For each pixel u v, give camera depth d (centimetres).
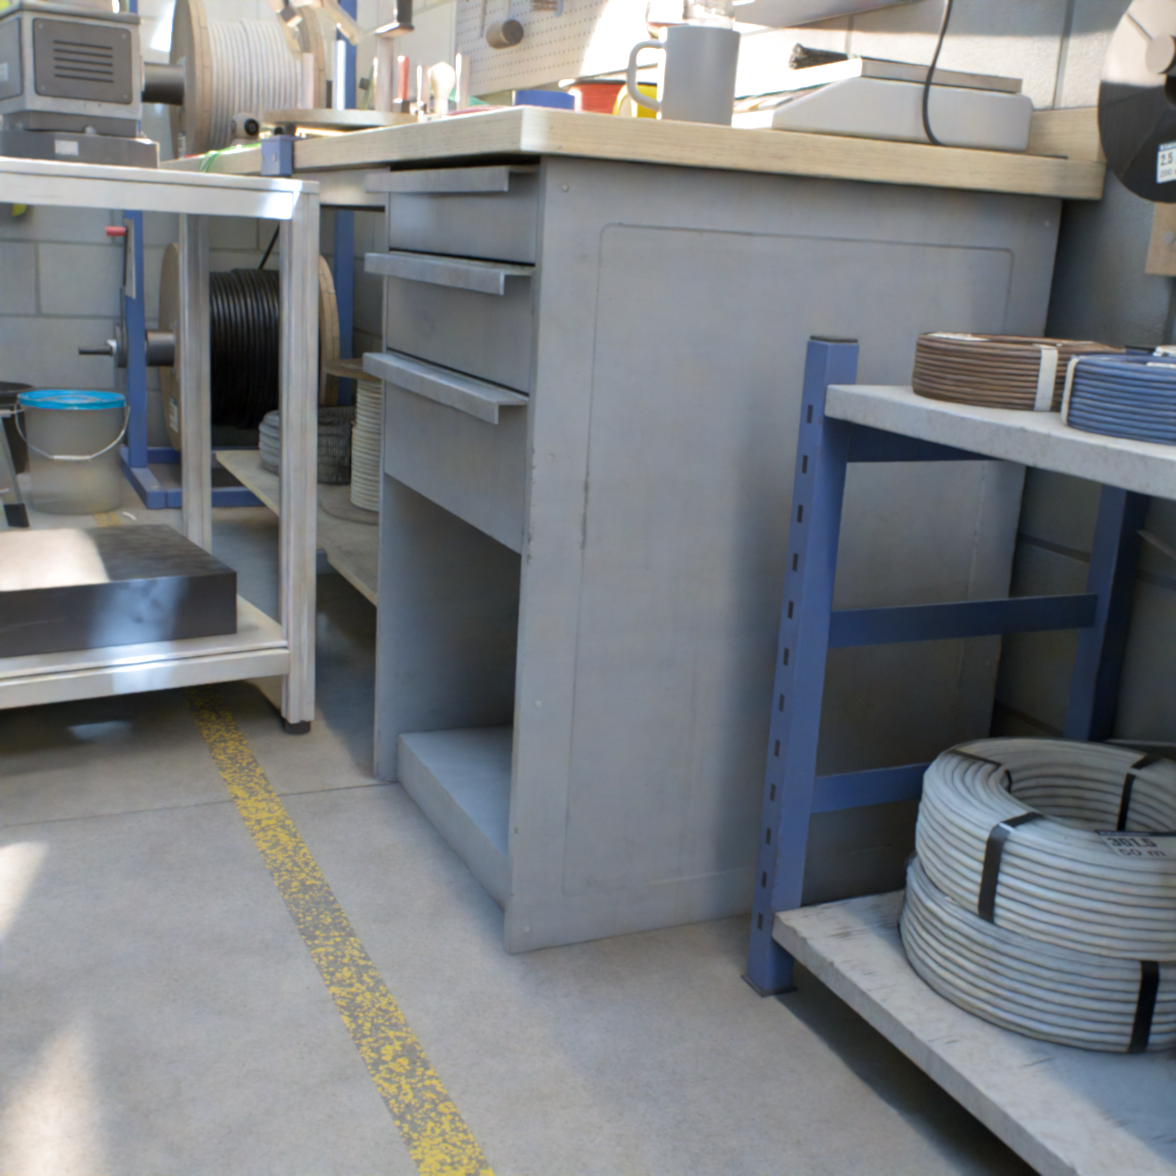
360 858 177.7
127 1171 117.3
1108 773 143.7
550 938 157.8
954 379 123.6
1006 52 173.4
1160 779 140.1
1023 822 127.0
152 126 429.4
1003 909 126.5
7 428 406.3
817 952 140.9
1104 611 157.8
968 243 157.5
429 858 178.8
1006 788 141.2
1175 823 137.4
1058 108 166.0
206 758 207.3
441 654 201.9
